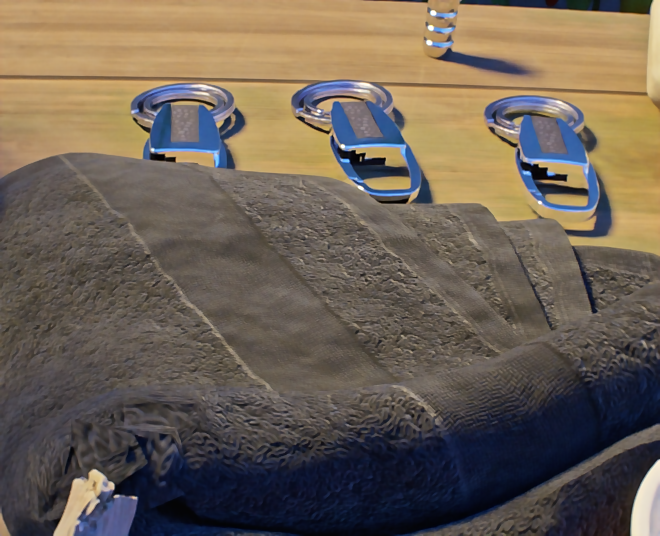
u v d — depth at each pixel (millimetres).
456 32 519
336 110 432
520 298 316
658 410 240
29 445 263
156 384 273
